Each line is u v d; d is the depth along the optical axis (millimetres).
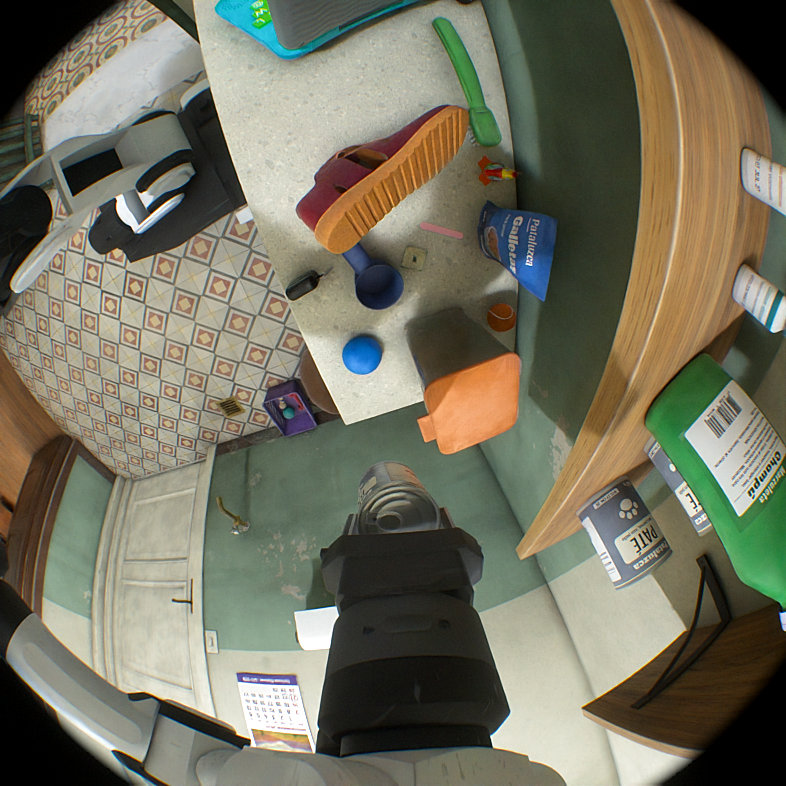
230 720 514
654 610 293
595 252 335
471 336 645
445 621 110
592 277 363
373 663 85
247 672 717
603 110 180
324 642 742
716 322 117
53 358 909
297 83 251
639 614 336
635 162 190
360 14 146
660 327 100
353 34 205
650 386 134
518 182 428
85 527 1102
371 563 175
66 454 1177
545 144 312
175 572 1161
